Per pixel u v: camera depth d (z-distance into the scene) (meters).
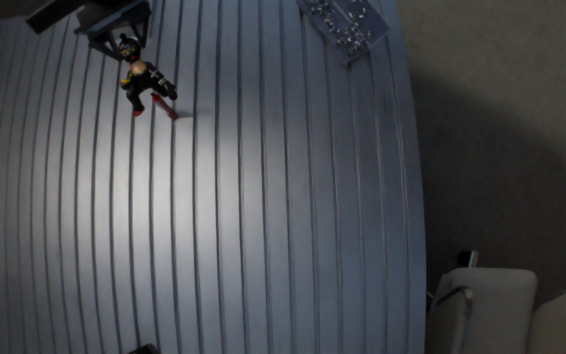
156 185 0.719
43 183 0.720
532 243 1.570
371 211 0.710
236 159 0.726
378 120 0.737
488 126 1.662
